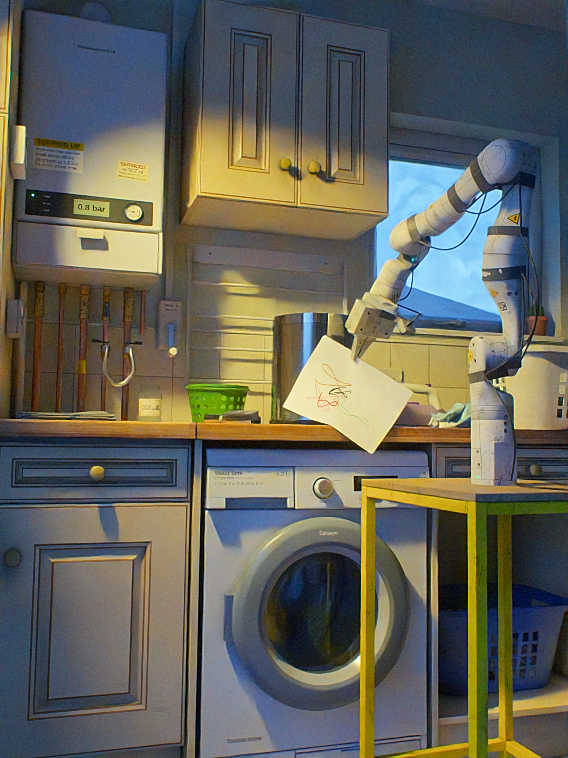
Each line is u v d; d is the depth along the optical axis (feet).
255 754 5.904
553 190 9.537
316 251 8.405
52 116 6.691
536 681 7.198
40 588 5.556
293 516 6.117
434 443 6.531
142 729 5.668
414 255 6.030
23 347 7.265
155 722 5.700
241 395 7.337
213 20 7.127
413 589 6.383
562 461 6.929
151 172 6.919
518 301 5.311
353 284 8.509
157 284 7.852
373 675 5.729
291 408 6.409
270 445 8.090
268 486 6.015
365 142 7.509
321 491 6.073
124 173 6.843
